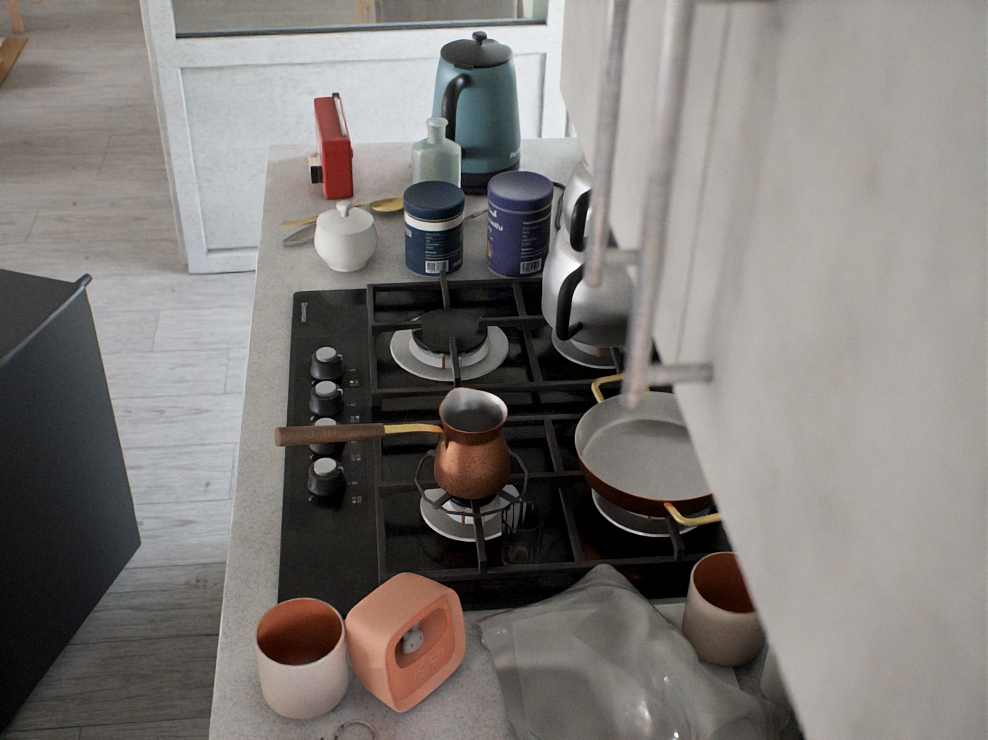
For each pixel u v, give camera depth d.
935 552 0.295
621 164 0.635
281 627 1.071
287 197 1.830
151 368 2.954
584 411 1.402
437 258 1.628
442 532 1.230
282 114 3.081
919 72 0.292
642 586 1.177
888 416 0.319
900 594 0.316
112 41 4.707
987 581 0.270
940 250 0.286
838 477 0.355
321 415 1.381
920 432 0.300
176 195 3.211
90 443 2.151
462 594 1.163
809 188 0.368
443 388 1.396
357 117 3.120
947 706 0.293
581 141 0.748
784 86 0.386
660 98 0.405
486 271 1.667
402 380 1.443
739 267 0.441
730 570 1.126
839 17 0.339
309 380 1.439
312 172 1.813
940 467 0.291
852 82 0.332
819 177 0.359
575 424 1.382
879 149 0.317
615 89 0.499
